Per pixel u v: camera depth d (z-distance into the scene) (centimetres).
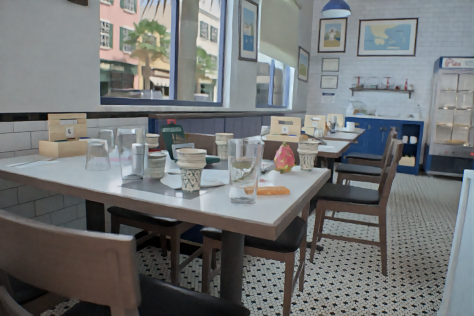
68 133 138.8
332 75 598.3
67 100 156.1
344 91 594.7
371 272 200.2
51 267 45.2
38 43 138.9
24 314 53.5
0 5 121.9
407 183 457.8
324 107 612.6
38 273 46.4
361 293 176.3
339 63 592.0
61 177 98.1
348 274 197.1
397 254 226.7
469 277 123.7
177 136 139.2
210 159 125.6
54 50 146.5
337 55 591.7
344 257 220.3
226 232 108.6
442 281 189.9
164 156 98.2
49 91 146.7
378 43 559.7
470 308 120.1
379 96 571.4
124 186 90.8
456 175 480.3
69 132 139.2
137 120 203.6
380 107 573.0
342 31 581.3
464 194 131.4
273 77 450.7
